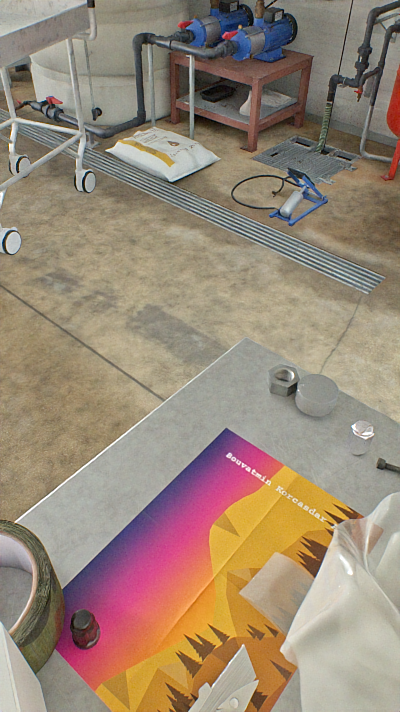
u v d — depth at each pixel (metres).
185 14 3.154
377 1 2.751
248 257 2.272
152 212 2.536
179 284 2.134
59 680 0.373
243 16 3.045
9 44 1.835
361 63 2.656
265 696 0.366
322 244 2.347
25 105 3.275
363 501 0.473
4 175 2.792
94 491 0.478
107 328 1.942
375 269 2.214
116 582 0.420
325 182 2.752
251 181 2.765
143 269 2.206
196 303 2.048
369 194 2.671
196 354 1.848
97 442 1.579
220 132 3.209
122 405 1.681
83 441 1.581
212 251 2.303
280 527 0.454
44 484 1.477
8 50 1.838
